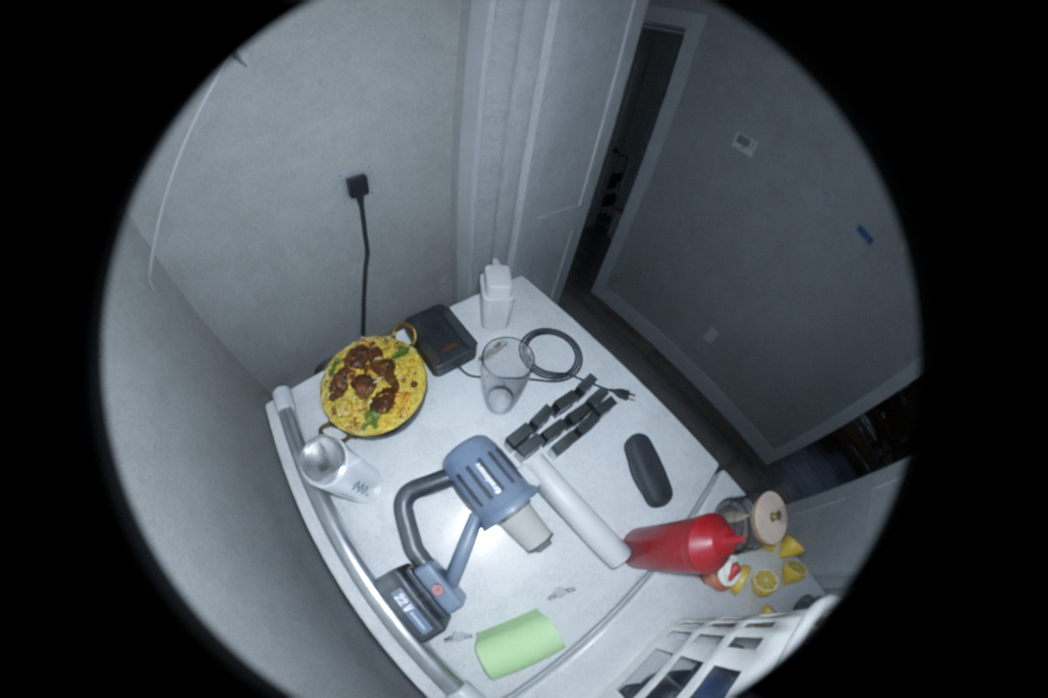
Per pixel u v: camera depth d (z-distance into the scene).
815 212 0.754
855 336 0.784
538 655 0.232
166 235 0.340
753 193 0.978
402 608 0.252
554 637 0.249
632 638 0.289
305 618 0.327
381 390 0.446
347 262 0.844
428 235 0.999
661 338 1.933
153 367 0.281
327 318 0.936
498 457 0.385
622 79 0.614
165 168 0.252
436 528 0.385
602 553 0.333
